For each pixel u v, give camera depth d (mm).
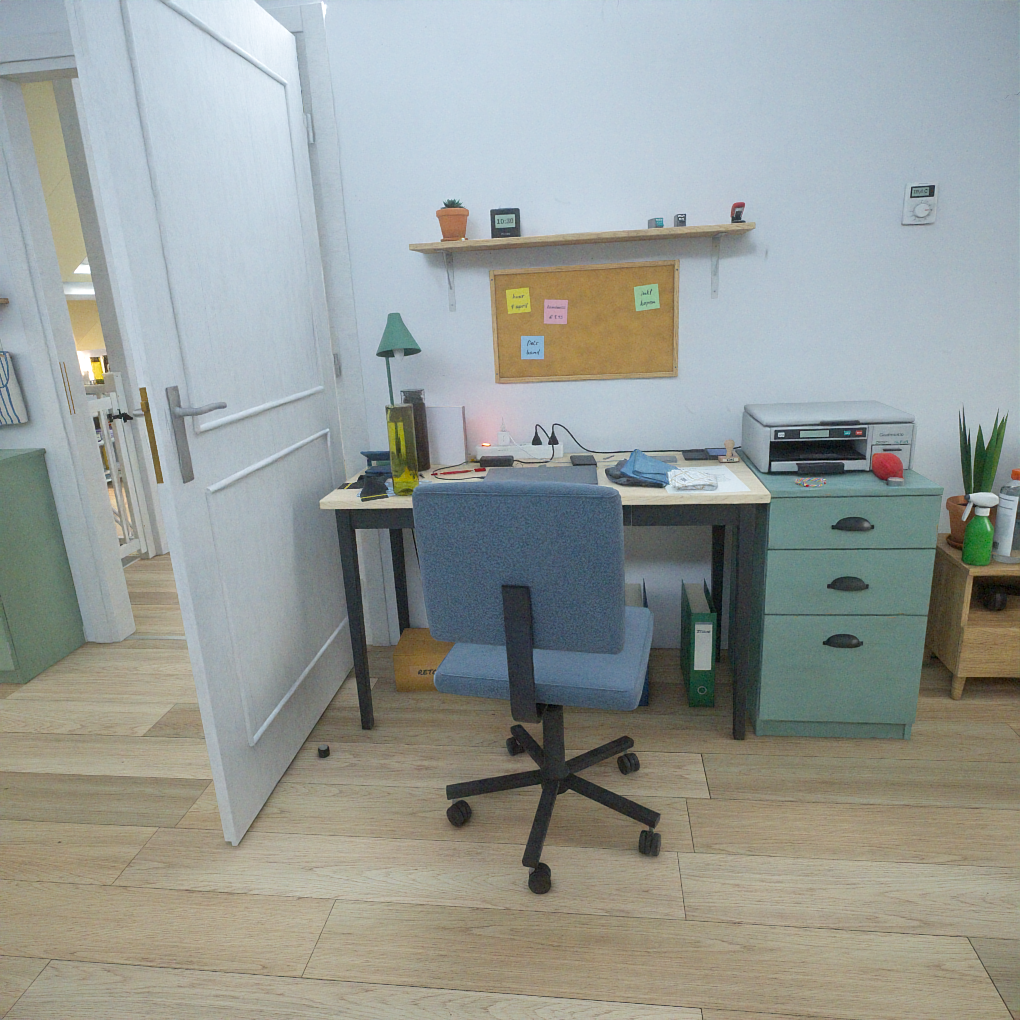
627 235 2078
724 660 2533
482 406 2473
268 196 1987
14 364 2640
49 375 2622
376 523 2038
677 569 2552
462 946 1458
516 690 1450
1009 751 1970
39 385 2637
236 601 1770
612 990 1350
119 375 3695
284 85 2097
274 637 1975
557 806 1847
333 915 1549
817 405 2184
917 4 2005
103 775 2070
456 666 1588
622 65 2134
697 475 1939
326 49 2208
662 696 2326
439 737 2167
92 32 1291
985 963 1365
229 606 1719
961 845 1652
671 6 2077
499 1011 1321
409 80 2215
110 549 2875
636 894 1563
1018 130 2059
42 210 2549
